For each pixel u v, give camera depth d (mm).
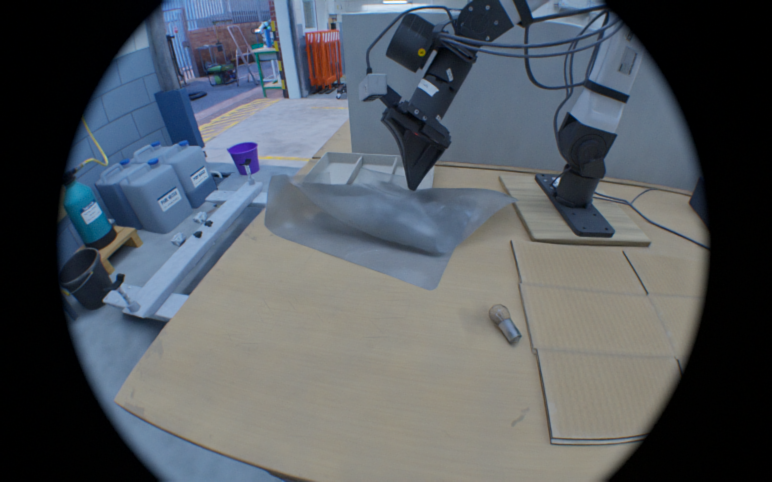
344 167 640
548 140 589
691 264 373
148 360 284
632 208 480
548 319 315
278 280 380
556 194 494
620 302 328
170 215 1786
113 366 1055
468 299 350
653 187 580
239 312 339
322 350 300
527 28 329
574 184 449
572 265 382
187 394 259
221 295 360
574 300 334
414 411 251
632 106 504
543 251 405
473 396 260
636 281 353
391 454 224
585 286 351
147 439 845
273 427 240
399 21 502
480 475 208
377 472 213
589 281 357
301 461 219
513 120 579
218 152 2887
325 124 3479
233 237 1750
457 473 211
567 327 305
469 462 216
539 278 365
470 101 572
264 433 235
